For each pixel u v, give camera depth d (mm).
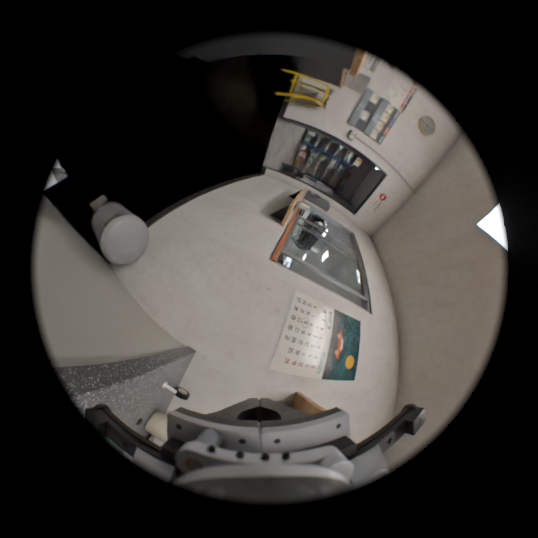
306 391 329
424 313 481
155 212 563
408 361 406
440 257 423
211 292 473
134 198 348
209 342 362
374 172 2023
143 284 362
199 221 676
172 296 399
